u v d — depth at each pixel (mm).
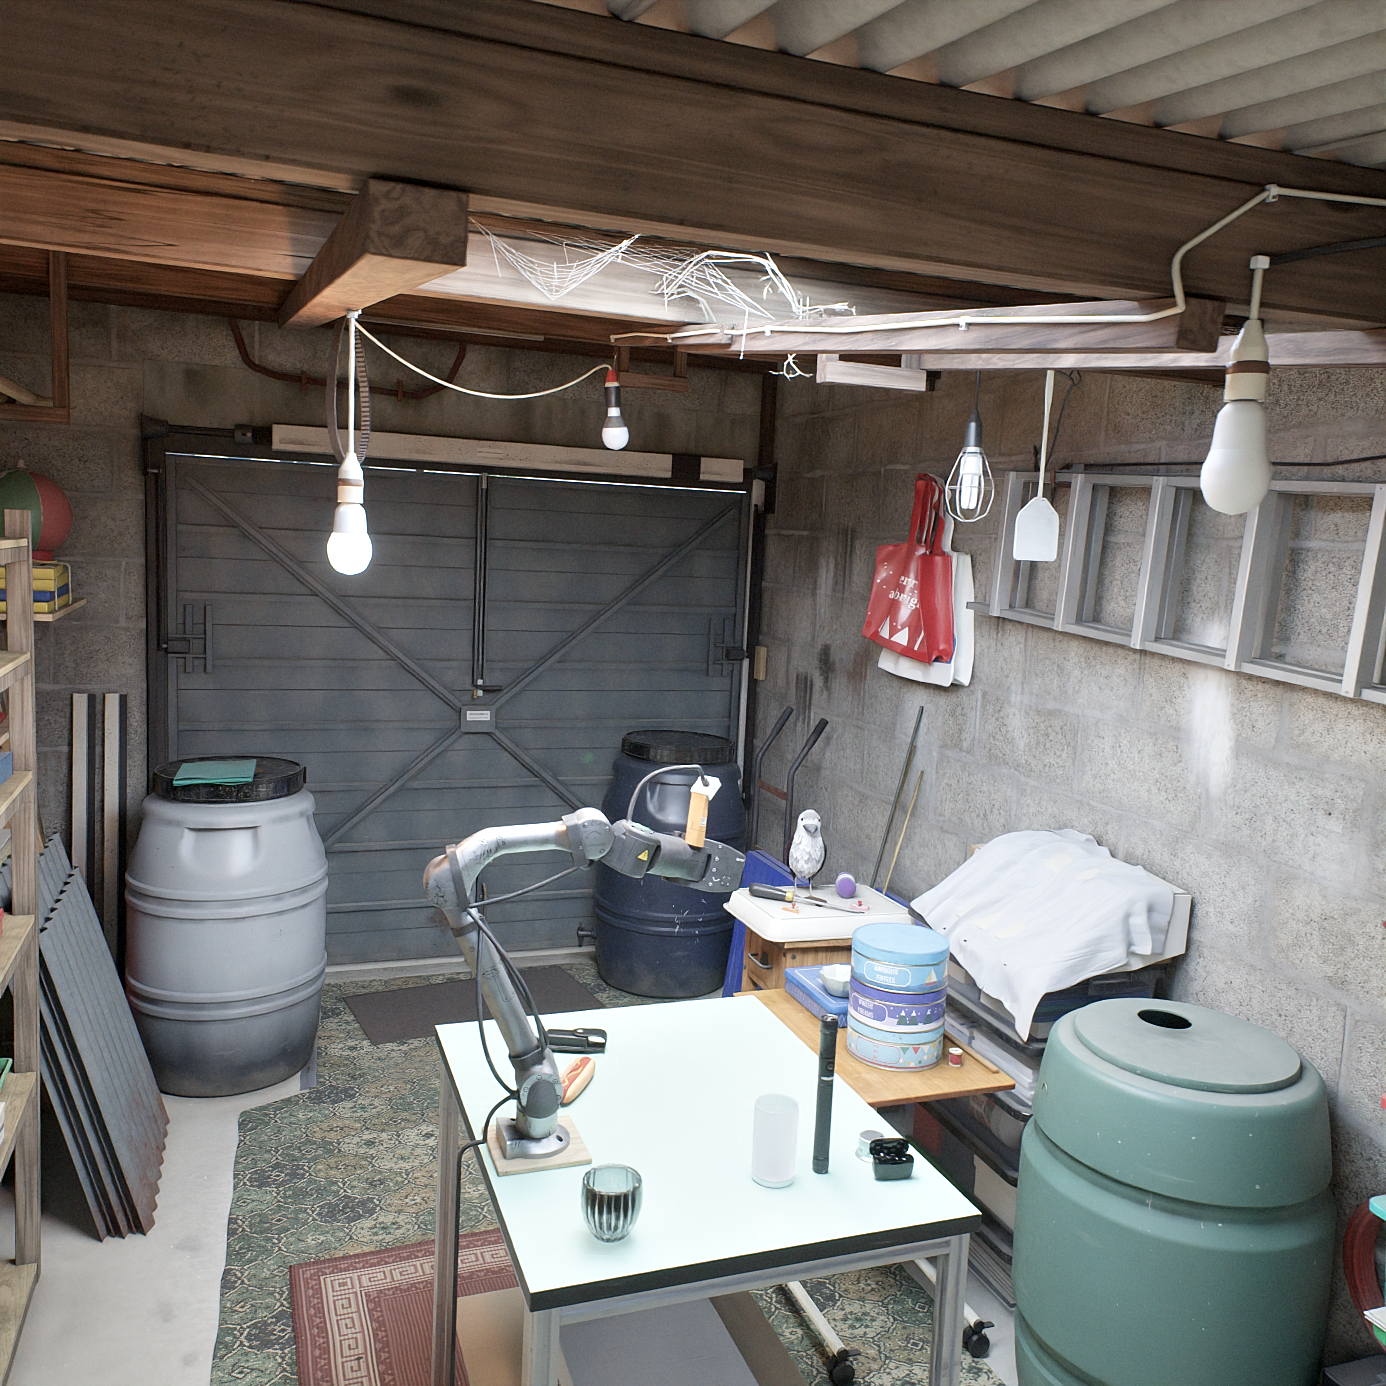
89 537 4237
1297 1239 2161
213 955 3556
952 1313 1790
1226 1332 2146
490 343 4556
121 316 4182
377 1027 4186
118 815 4314
